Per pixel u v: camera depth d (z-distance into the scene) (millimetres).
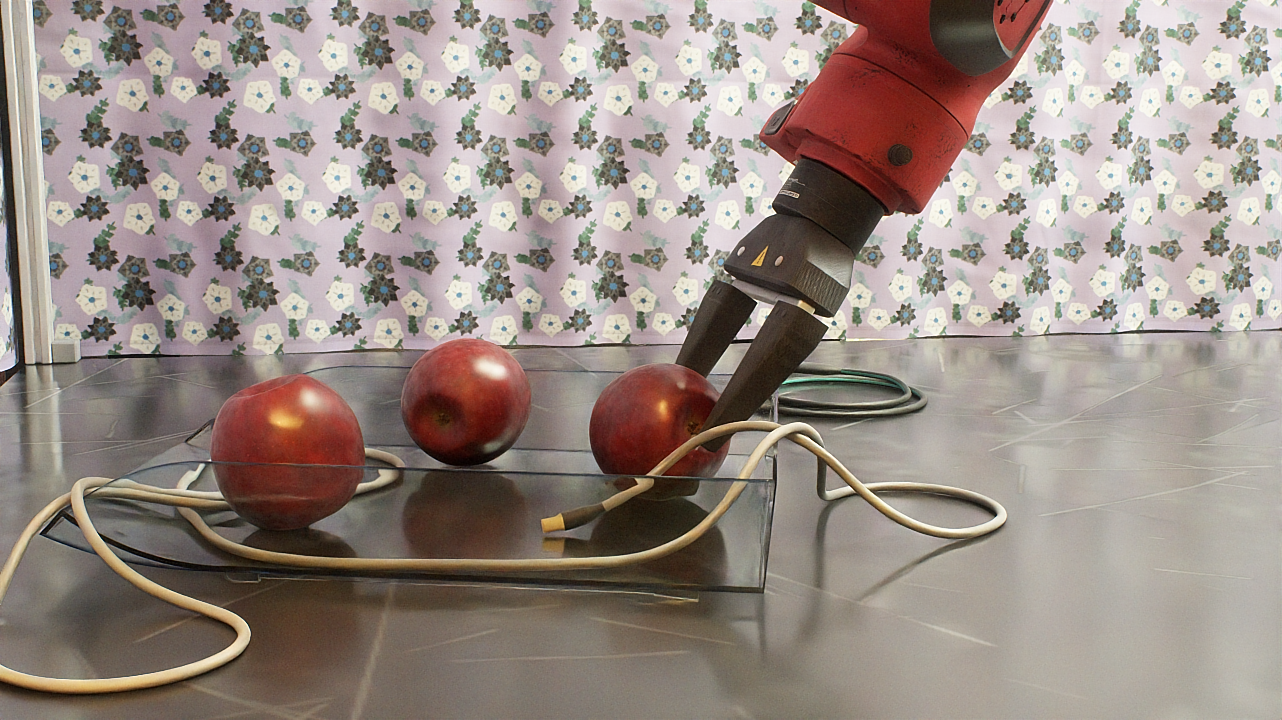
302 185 1297
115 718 556
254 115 1277
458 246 1334
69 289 1282
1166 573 734
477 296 1351
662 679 596
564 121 1334
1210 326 1484
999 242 1431
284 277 1307
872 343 1396
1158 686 595
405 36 1300
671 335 1383
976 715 565
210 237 1292
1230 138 1454
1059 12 1402
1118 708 573
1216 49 1443
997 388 1189
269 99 1279
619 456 800
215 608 658
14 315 1256
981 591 705
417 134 1313
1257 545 782
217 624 653
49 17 1242
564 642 634
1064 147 1435
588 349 1351
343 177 1311
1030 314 1446
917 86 794
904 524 769
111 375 1211
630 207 1363
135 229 1290
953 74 792
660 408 791
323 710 564
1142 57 1433
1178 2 1437
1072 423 1065
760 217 1397
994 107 1412
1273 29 1444
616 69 1342
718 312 868
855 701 576
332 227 1313
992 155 1419
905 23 734
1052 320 1463
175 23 1261
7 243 1237
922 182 808
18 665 607
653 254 1369
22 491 865
